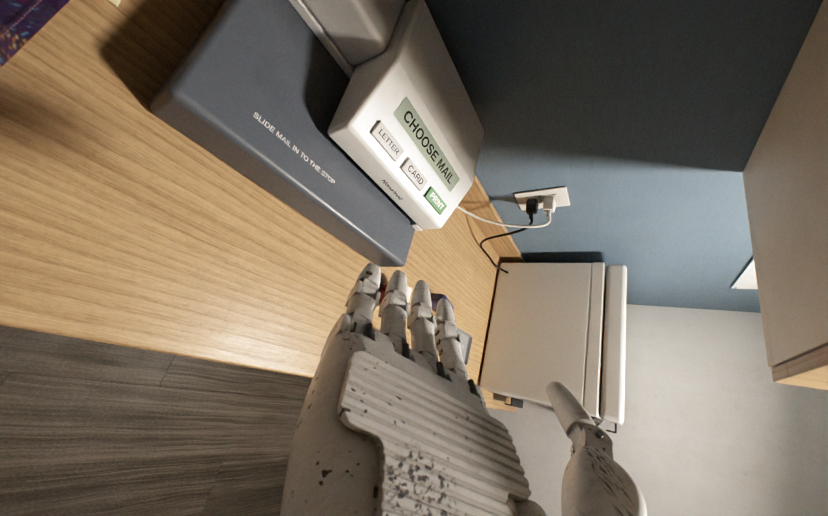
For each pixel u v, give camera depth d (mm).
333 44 347
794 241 351
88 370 850
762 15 331
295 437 84
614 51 397
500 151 606
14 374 746
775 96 399
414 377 106
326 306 432
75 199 234
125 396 914
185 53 290
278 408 1321
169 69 280
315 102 342
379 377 96
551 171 622
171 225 283
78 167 235
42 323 222
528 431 1168
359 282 162
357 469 70
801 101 342
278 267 372
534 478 1098
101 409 872
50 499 797
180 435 1029
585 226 770
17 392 751
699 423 939
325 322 432
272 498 1305
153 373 967
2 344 731
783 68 370
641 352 1086
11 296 210
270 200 362
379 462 74
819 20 313
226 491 1152
